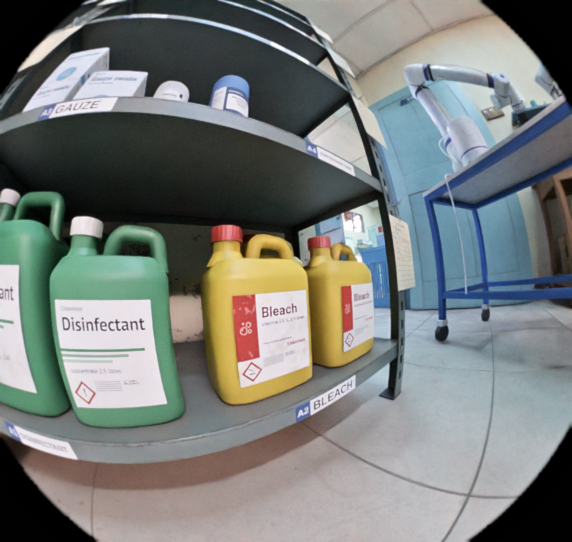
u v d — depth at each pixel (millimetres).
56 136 98
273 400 206
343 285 303
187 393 211
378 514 76
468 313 829
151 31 143
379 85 1438
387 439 216
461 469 81
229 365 195
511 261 667
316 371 284
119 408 111
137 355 137
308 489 145
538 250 500
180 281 502
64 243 150
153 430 122
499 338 389
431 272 1188
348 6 629
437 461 122
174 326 475
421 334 726
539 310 369
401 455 168
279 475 177
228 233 241
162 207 429
